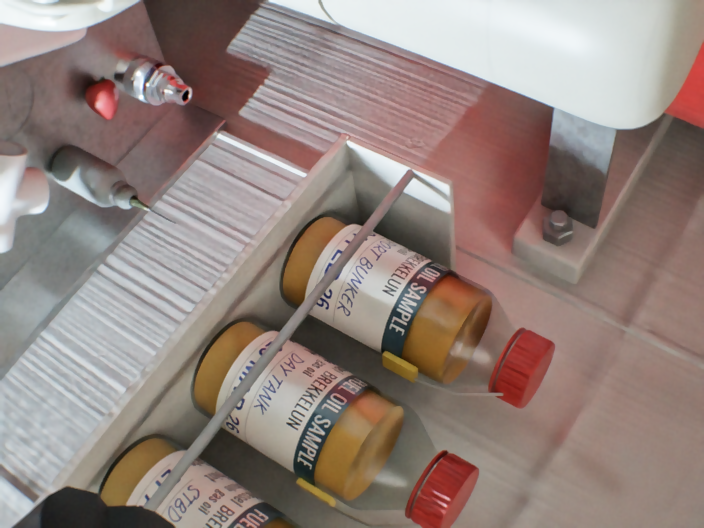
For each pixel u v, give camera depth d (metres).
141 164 0.650
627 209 0.591
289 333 0.445
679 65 0.221
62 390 0.558
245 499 0.430
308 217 0.512
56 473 0.525
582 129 0.505
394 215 0.543
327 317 0.500
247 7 0.752
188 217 0.627
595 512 0.478
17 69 0.528
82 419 0.545
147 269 0.605
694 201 0.589
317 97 0.679
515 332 0.469
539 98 0.239
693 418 0.502
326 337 0.561
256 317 0.510
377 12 0.243
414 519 0.435
